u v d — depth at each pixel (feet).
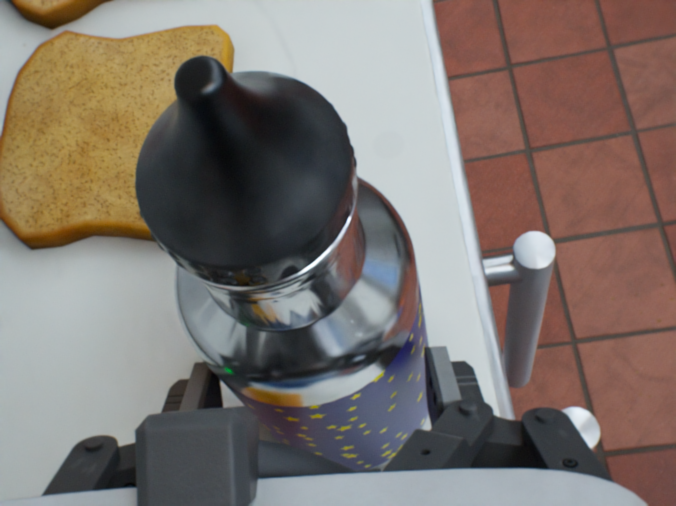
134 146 1.376
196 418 0.312
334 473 0.349
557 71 4.799
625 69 4.736
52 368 1.299
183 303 0.811
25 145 1.410
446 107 1.409
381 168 1.337
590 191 4.501
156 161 0.630
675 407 4.031
